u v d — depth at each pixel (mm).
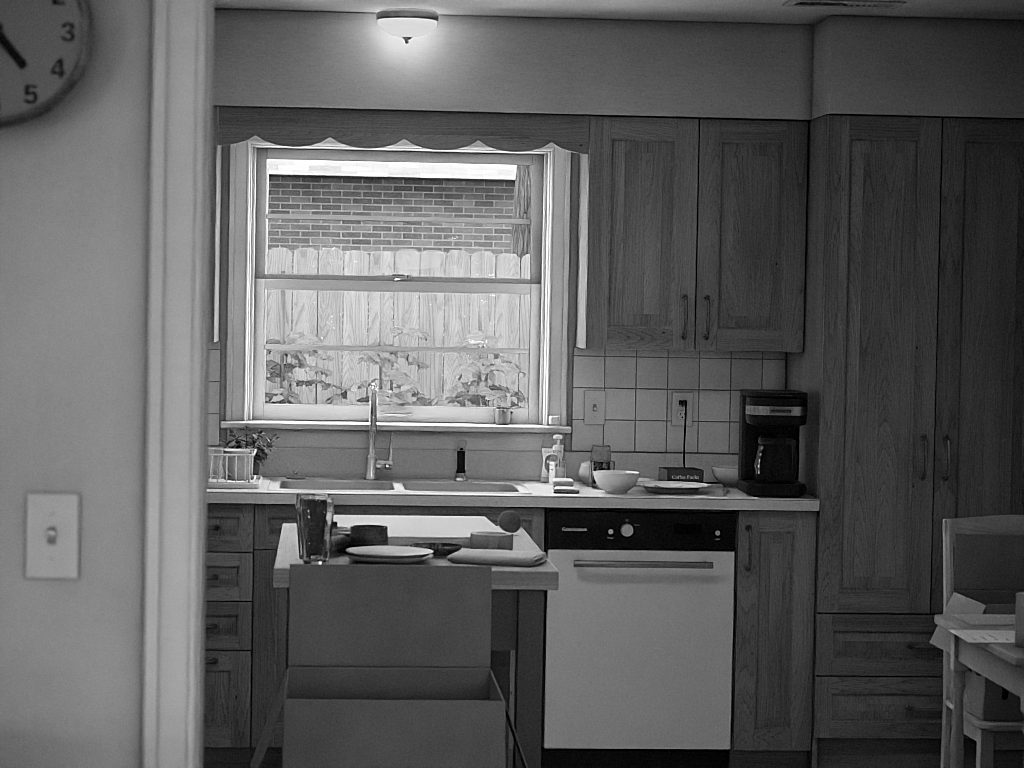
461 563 5778
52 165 3320
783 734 7909
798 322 8150
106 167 3326
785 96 8094
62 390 3331
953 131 7862
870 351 7868
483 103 8023
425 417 8467
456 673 5597
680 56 8064
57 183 3322
